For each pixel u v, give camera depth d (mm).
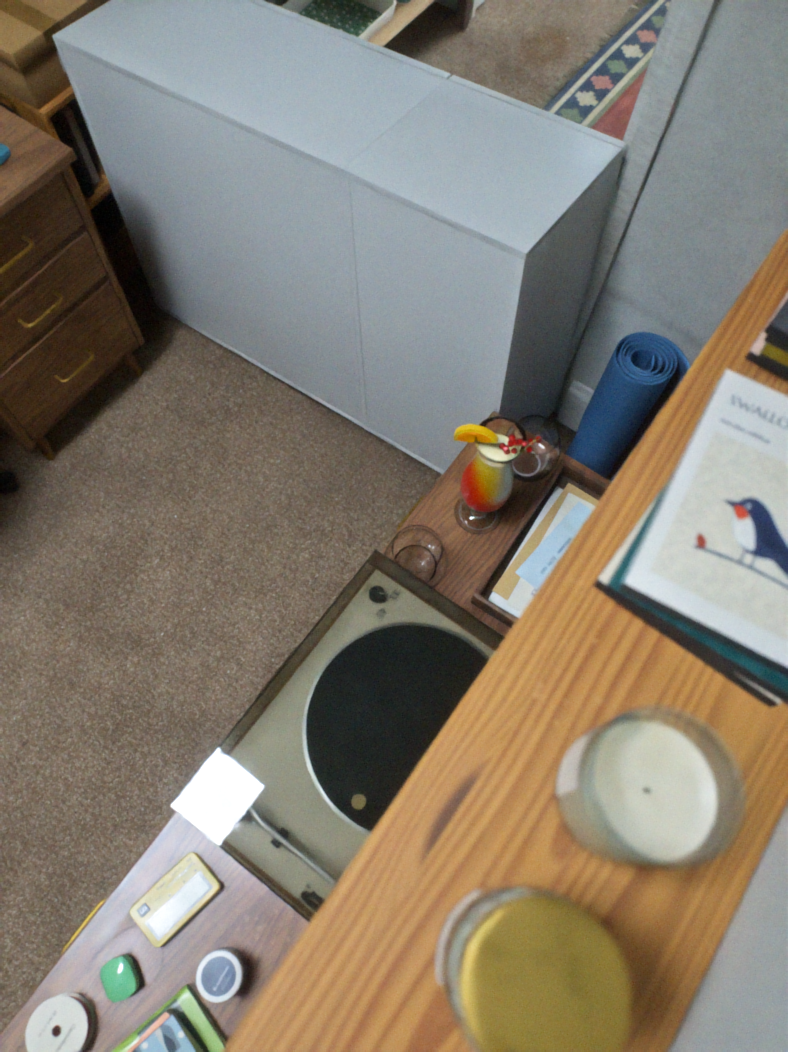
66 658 1844
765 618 476
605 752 426
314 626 1886
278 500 2023
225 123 1456
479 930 334
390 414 1881
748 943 416
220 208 1675
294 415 2129
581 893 450
